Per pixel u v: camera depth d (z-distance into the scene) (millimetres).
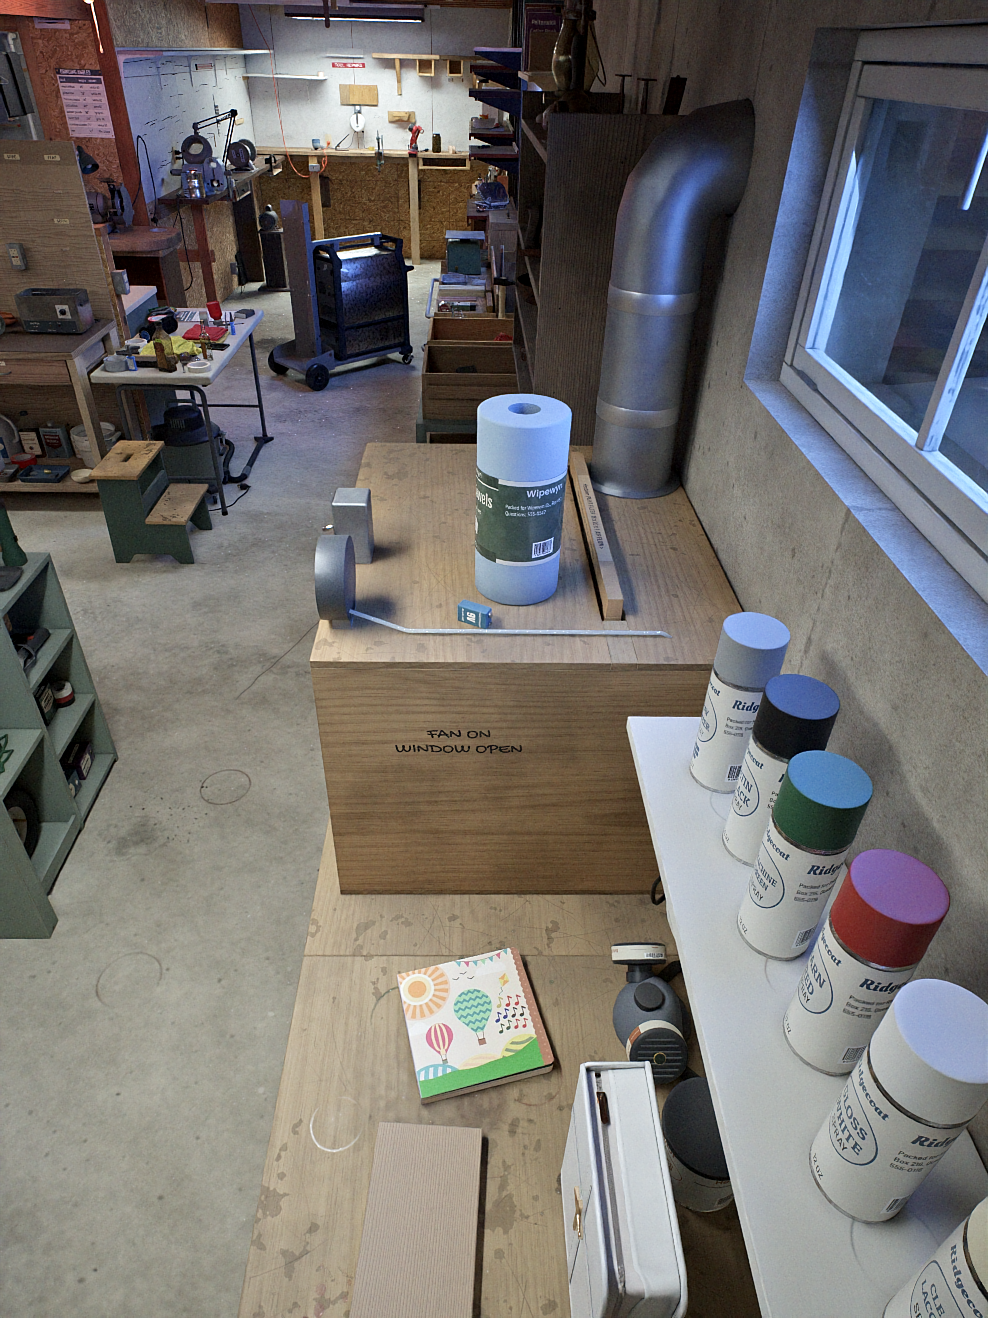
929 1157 521
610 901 1321
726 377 1256
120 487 3636
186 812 2625
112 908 2329
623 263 1261
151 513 3769
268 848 2514
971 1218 451
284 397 5722
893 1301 531
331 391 5842
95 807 2633
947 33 767
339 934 1261
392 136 8893
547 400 1072
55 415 4441
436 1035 1116
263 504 4388
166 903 2346
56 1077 1947
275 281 8156
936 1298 470
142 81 5831
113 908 2329
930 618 699
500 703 1088
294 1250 929
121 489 3641
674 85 1422
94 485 4187
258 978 2164
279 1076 1960
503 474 1041
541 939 1261
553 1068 1102
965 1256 445
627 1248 716
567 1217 927
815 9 942
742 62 1193
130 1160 1806
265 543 4047
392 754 1140
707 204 1193
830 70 964
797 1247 571
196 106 6987
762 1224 582
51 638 2430
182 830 2564
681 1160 922
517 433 1004
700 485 1391
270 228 7824
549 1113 1055
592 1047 1126
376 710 1092
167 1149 1826
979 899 630
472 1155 996
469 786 1179
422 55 8327
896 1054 494
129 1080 1945
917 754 718
